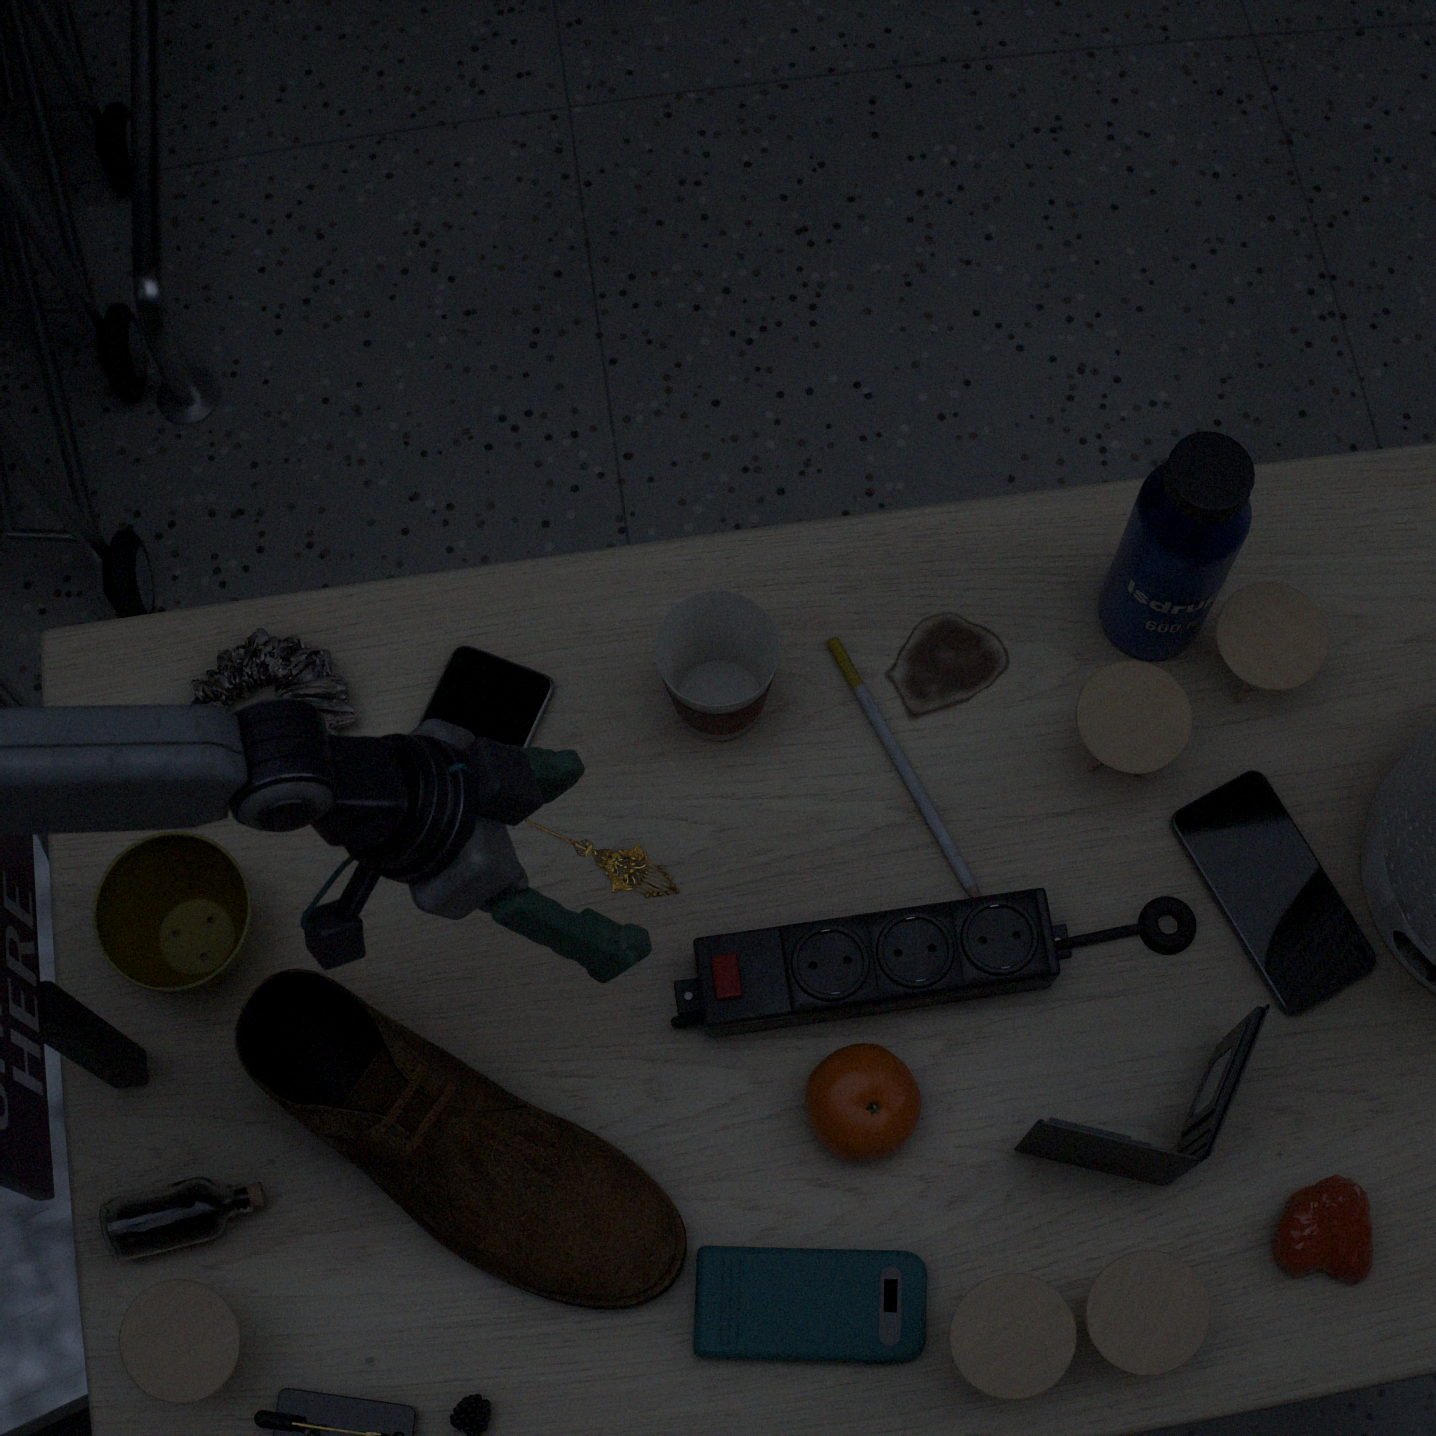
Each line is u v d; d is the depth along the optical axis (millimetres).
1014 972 1304
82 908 1372
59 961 1360
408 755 1004
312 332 2590
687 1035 1338
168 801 913
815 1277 1270
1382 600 1426
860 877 1370
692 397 2549
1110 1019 1336
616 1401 1263
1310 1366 1259
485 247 2625
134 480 2529
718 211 2635
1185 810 1371
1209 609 1364
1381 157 2653
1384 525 1445
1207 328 2570
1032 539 1445
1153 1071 1324
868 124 2676
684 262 2611
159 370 2478
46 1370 1319
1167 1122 1313
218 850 1314
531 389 2557
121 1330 1219
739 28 2730
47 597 2480
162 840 1319
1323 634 1351
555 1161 1258
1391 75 2697
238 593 2477
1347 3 2737
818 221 2628
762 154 2663
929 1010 1340
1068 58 2707
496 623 1432
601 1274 1249
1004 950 1311
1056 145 2662
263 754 926
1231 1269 1281
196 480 2527
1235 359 2555
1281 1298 1274
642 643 1426
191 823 936
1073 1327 1211
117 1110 1327
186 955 1356
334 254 2627
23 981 1117
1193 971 1345
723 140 2671
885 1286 1267
